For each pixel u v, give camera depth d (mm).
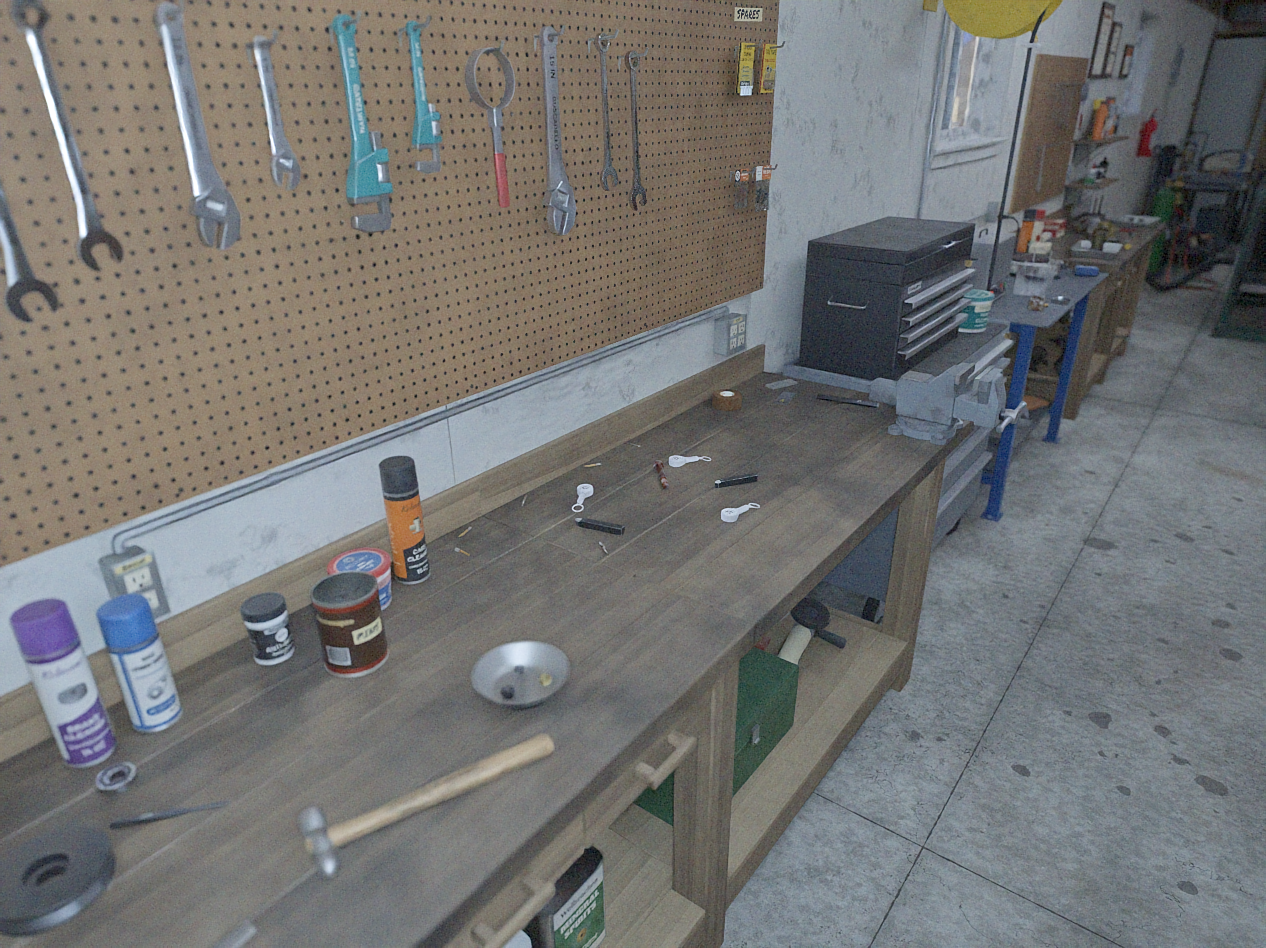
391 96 1378
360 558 1494
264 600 1348
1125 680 2719
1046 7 2820
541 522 1790
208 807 1081
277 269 1296
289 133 1257
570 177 1764
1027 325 3370
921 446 2150
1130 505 3839
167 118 1119
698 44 1999
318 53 1262
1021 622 3014
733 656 1407
